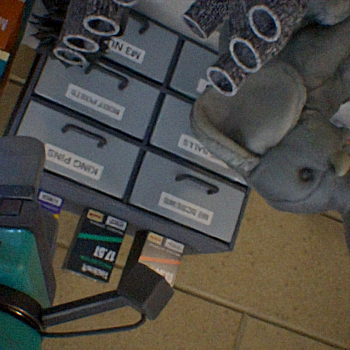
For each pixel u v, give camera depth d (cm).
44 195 81.2
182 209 78.5
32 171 43.3
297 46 61.0
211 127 59.8
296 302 119.1
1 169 43.3
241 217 81.6
